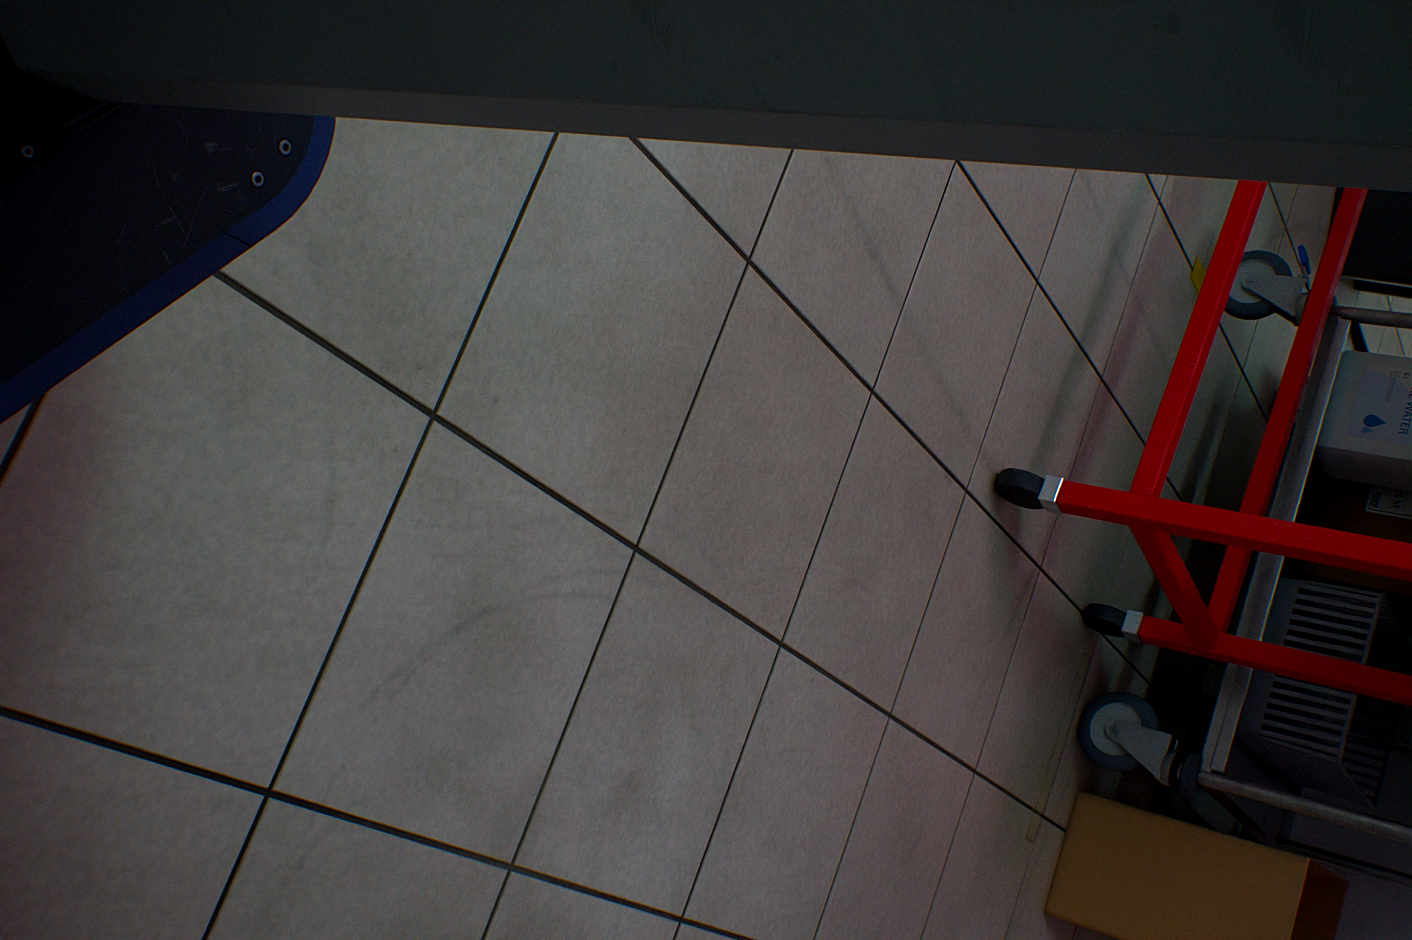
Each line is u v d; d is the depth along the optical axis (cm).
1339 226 254.8
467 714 129.9
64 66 58.7
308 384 110.7
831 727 181.5
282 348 108.3
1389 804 279.0
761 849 172.9
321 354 111.2
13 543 94.2
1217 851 238.9
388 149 113.2
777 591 166.9
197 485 104.4
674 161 140.6
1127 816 246.9
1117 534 248.3
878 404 178.4
